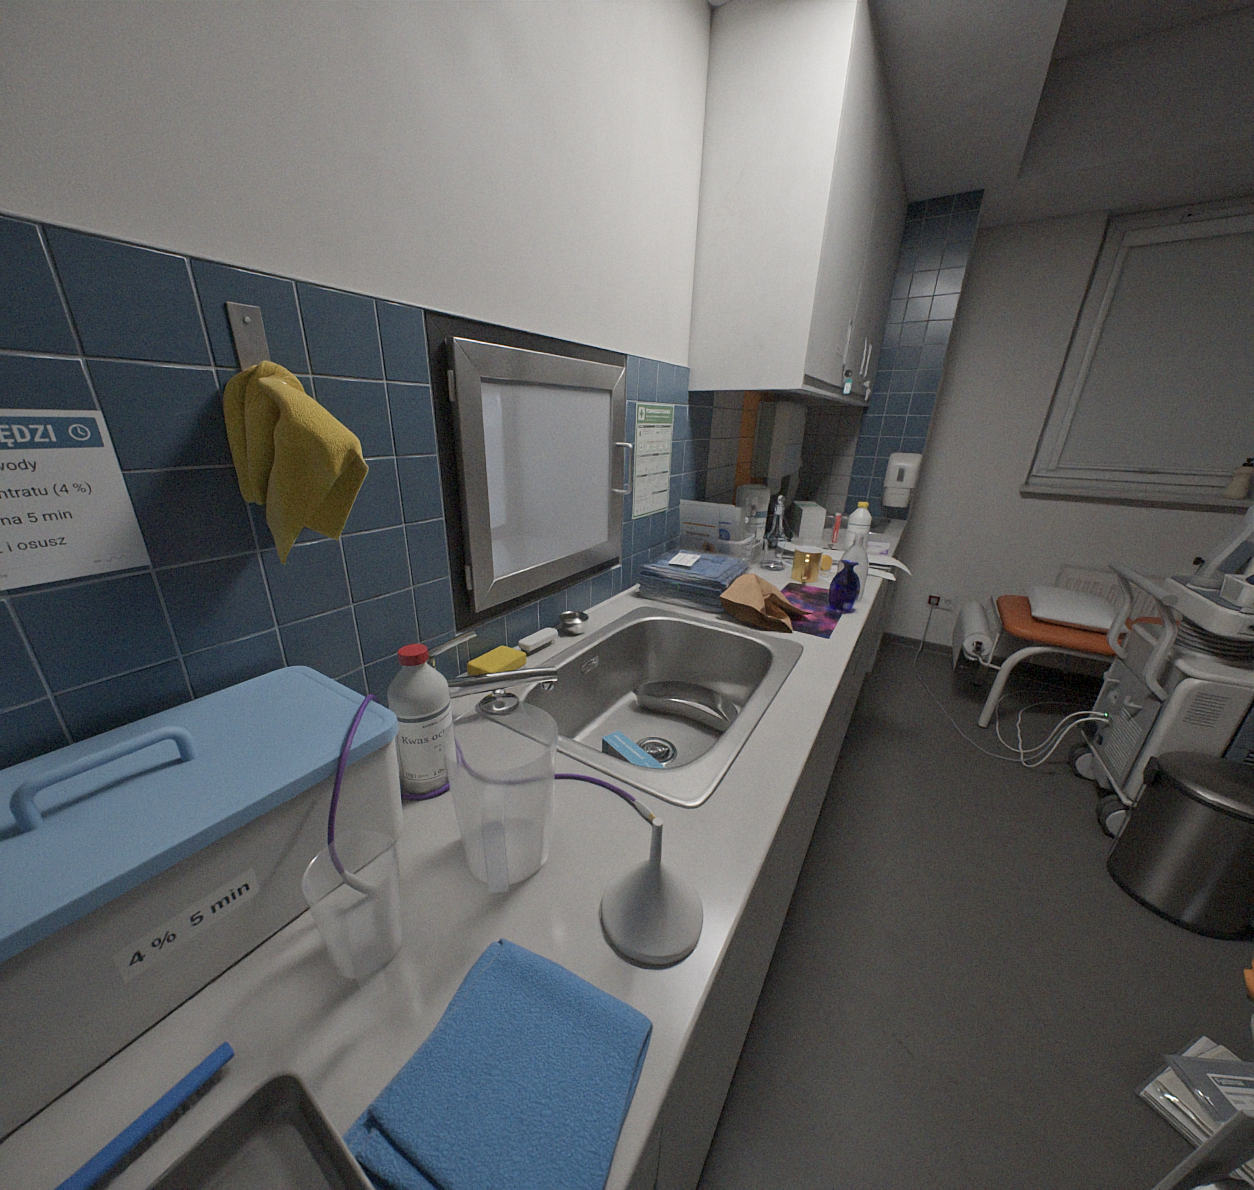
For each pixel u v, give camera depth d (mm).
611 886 487
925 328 2221
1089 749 1938
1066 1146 964
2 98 379
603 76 904
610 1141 321
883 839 1670
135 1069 359
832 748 1512
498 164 758
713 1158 940
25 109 389
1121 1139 975
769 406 1960
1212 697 1440
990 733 2257
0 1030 307
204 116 475
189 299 487
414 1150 313
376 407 668
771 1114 1001
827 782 1678
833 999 1203
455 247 726
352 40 563
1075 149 1820
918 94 1434
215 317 506
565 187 883
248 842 410
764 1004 1190
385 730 498
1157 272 2191
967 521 2762
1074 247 2250
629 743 888
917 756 2092
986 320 2483
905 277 2209
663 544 1512
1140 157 1746
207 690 570
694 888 495
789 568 1624
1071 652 2031
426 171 666
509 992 401
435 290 713
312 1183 306
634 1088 351
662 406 1325
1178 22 1610
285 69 519
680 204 1211
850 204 1306
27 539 430
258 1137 325
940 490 2790
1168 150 1706
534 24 760
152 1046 372
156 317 470
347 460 531
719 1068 763
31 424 418
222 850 394
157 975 376
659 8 995
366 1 567
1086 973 1270
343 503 580
